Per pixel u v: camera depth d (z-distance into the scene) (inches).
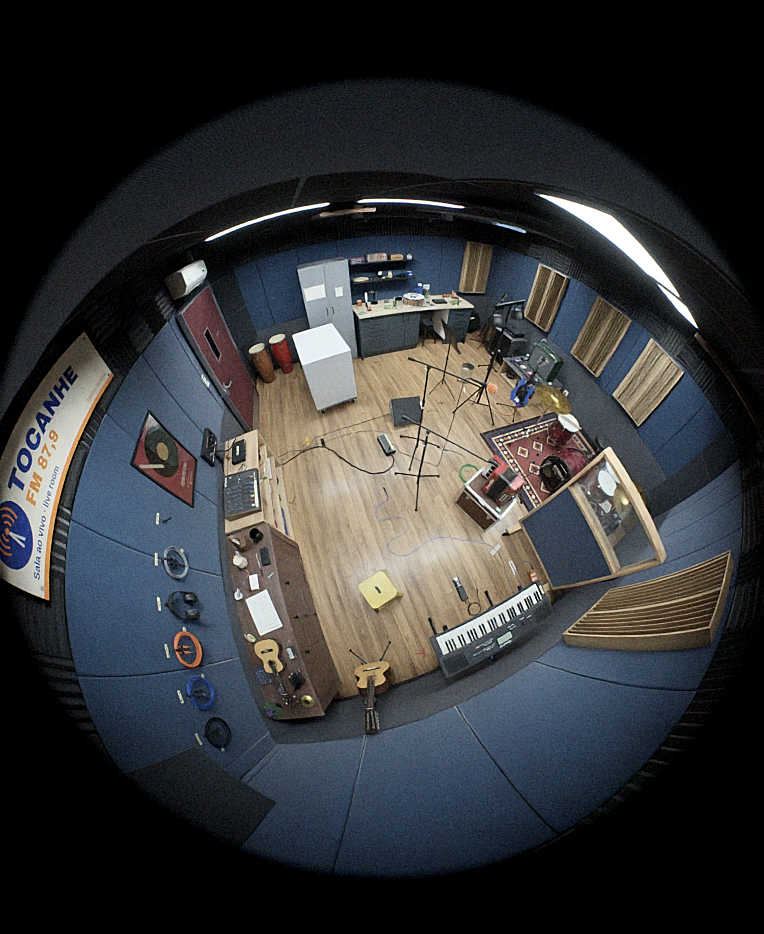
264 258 86.35
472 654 49.10
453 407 134.61
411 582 89.60
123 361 28.36
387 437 120.00
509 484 73.66
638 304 52.38
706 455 41.45
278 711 38.49
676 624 14.37
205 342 70.21
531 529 87.73
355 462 116.49
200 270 52.72
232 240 67.47
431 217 87.02
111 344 22.42
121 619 17.36
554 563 76.67
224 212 17.11
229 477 73.01
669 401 58.70
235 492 70.72
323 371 107.86
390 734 35.02
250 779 14.68
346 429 126.65
